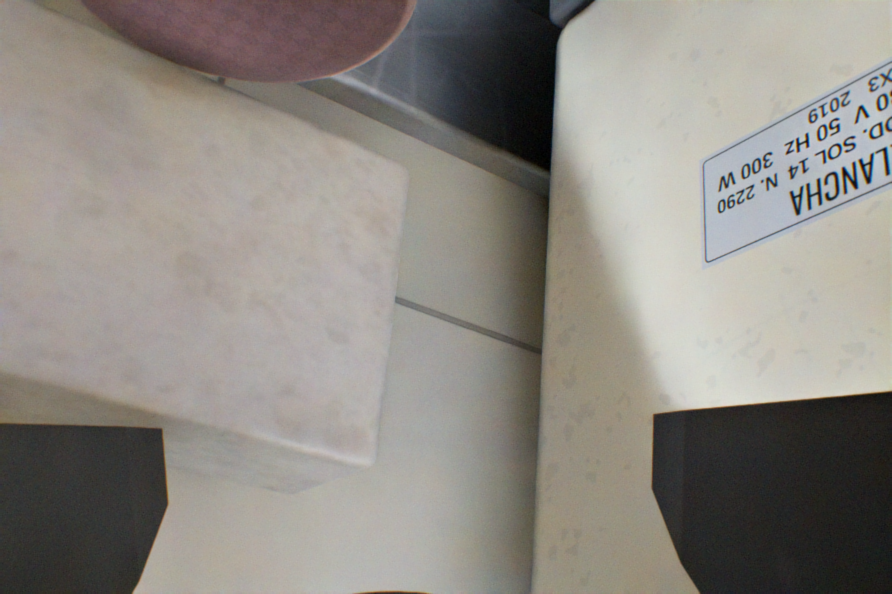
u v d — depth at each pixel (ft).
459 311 1.280
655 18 1.087
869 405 0.260
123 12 0.771
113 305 0.838
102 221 0.854
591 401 0.979
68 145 0.858
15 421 0.890
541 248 1.398
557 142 1.174
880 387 0.723
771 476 0.313
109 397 0.818
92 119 0.878
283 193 0.968
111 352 0.824
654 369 0.920
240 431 0.873
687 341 0.897
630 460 0.910
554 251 1.108
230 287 0.904
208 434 0.879
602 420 0.957
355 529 1.102
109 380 0.816
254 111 0.977
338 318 0.960
